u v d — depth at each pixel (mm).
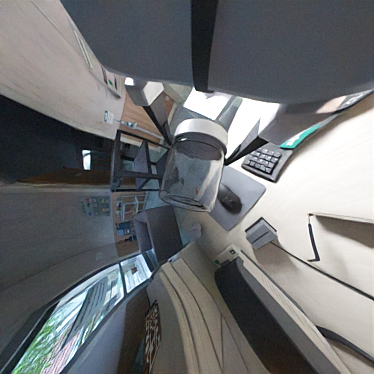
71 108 878
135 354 1379
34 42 754
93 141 4503
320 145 165
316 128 164
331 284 169
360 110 155
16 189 982
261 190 244
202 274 349
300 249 181
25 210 1102
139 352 1109
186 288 276
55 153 2679
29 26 742
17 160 1953
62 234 1475
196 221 440
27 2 732
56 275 1657
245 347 231
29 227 1212
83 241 1830
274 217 216
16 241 1247
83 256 1927
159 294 306
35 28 748
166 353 256
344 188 154
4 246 1231
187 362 188
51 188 1087
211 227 380
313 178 168
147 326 279
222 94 383
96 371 1299
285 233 195
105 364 1320
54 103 835
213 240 370
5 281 1496
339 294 168
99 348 1352
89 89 883
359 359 175
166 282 278
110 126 1170
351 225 154
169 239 1040
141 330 1474
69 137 3413
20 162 1980
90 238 1926
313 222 169
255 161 244
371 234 149
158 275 297
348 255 158
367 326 164
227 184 327
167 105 1516
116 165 758
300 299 191
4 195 988
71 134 3564
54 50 779
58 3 762
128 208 2334
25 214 1122
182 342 197
